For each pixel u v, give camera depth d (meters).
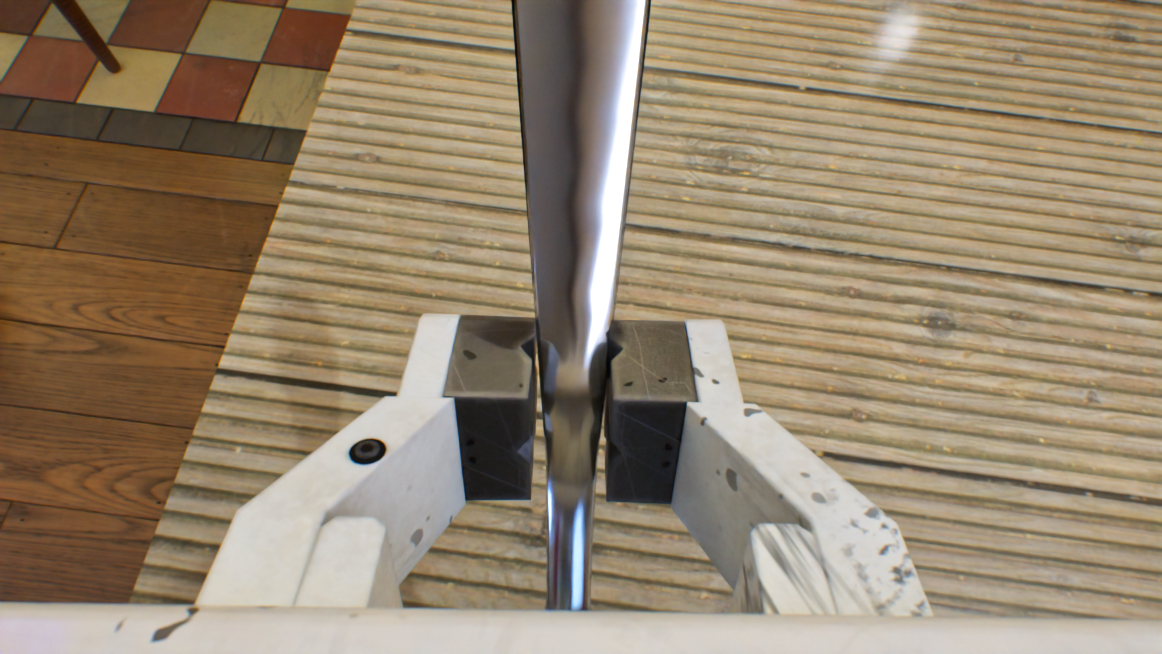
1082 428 0.232
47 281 1.235
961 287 0.253
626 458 0.088
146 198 1.314
